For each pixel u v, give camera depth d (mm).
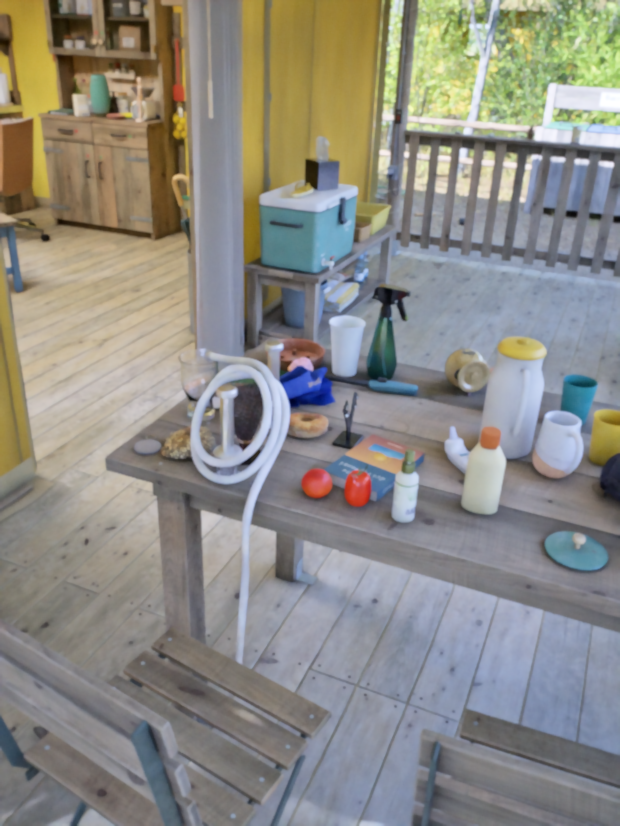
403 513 1325
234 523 2589
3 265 2450
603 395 3645
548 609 1307
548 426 1449
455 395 1822
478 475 1335
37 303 4528
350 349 1858
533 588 1224
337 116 4730
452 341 4217
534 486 1463
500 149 5212
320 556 2443
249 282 3864
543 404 1795
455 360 1810
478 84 8610
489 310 4723
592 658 2083
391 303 1810
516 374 1477
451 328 4406
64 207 6144
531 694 1960
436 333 4322
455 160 5362
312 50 4193
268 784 1189
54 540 2467
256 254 4092
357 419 1690
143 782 938
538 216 5293
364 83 5037
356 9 4640
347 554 2459
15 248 4579
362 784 1707
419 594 2294
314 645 2088
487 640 2130
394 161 5499
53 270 5141
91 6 5617
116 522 2569
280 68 3896
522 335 4345
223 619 2167
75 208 6108
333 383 1859
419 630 2155
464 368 1784
